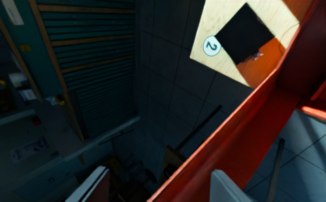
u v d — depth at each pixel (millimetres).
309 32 263
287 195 1194
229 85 1146
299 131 953
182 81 1458
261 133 215
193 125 1611
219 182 87
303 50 277
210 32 392
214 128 1426
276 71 261
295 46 282
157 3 1285
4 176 2580
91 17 1134
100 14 1171
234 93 1145
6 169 2671
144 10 1416
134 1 1330
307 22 249
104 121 1882
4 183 2500
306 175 1033
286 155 1070
